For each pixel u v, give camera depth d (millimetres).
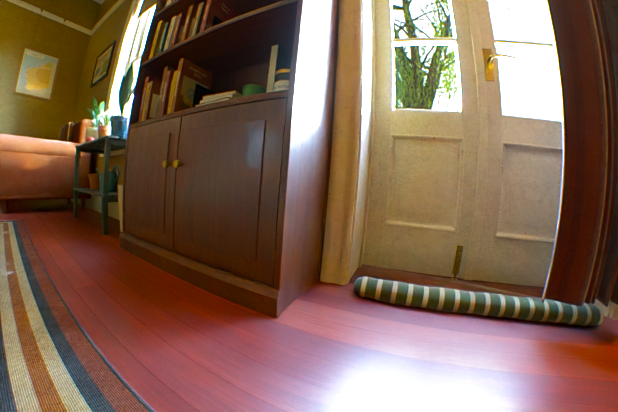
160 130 789
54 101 2069
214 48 792
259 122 585
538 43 646
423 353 423
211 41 741
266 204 587
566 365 293
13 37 1441
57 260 641
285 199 561
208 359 377
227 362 378
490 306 539
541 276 695
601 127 340
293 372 372
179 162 704
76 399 204
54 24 1787
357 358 419
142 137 851
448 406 272
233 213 628
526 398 248
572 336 377
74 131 1647
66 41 1990
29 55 1646
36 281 459
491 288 739
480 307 552
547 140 675
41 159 1290
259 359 400
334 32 771
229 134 629
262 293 581
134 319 449
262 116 587
